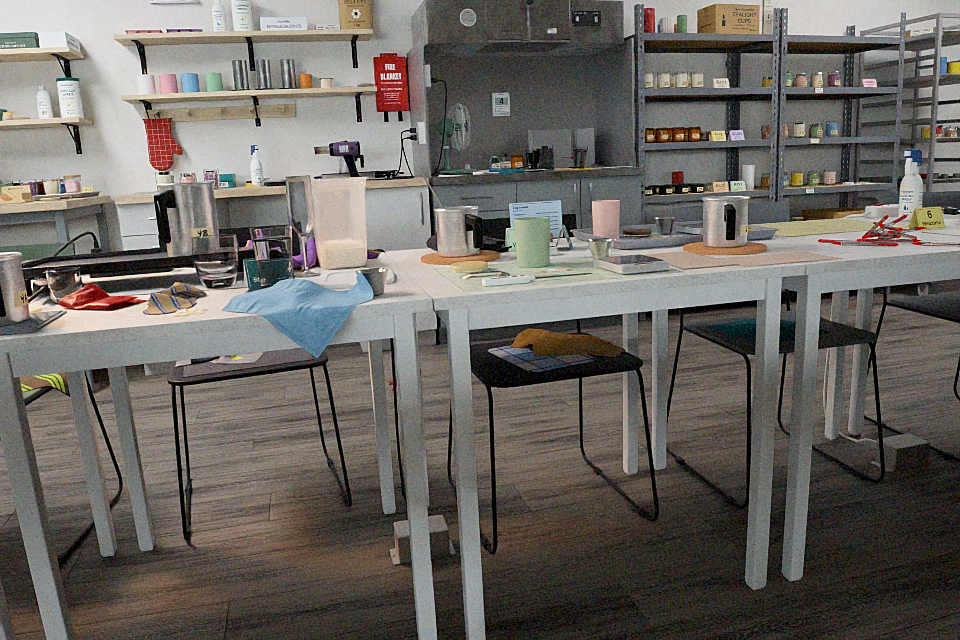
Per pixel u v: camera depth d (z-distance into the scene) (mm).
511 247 1799
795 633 1430
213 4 3778
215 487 2246
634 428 2173
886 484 2043
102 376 3586
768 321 1446
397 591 1652
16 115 3642
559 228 1989
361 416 2839
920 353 3309
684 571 1674
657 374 2156
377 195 3616
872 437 2382
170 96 3620
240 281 1530
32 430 2832
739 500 2003
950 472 2091
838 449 2303
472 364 1859
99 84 3715
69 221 3810
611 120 4230
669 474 2192
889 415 2567
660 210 4684
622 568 1701
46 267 1433
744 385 2987
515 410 2826
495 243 1823
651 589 1611
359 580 1703
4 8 3529
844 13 4742
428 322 3816
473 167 4310
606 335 3939
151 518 2054
